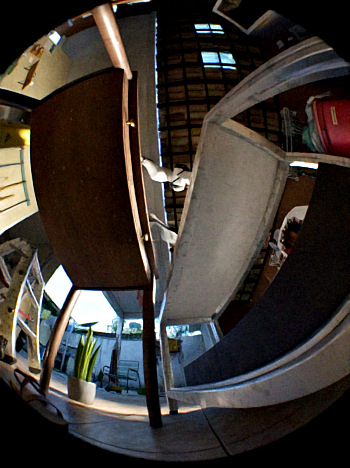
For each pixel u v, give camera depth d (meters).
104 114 0.320
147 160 0.865
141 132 1.976
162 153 2.394
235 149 0.389
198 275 0.584
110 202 0.458
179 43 1.041
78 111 0.284
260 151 0.399
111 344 3.450
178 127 2.032
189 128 2.081
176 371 2.706
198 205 0.412
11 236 1.767
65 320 0.398
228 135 0.366
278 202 0.454
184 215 0.442
